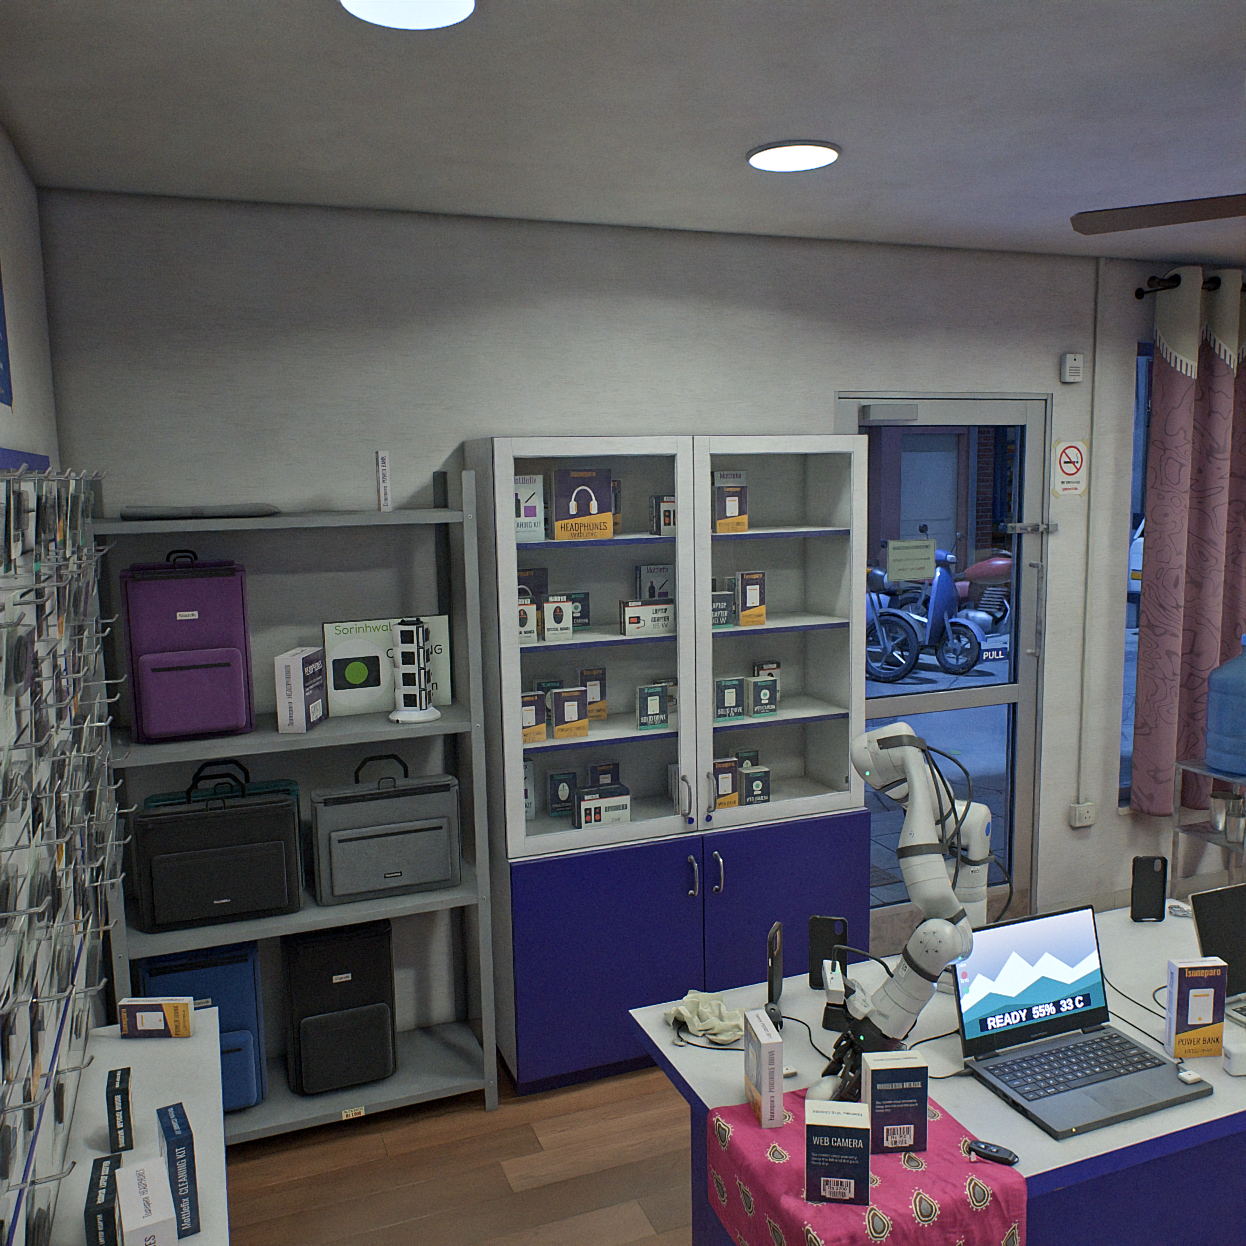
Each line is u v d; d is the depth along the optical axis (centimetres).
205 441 306.2
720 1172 174.4
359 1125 313.5
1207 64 213.0
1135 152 272.5
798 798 348.1
